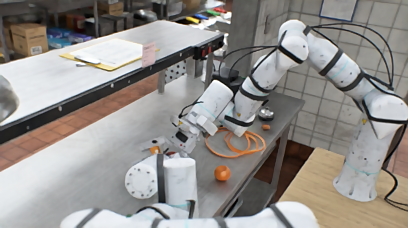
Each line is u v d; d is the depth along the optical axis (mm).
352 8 2609
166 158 1199
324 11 2700
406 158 3451
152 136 1691
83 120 3555
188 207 1059
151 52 1328
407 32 2540
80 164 1467
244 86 1401
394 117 1298
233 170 1513
